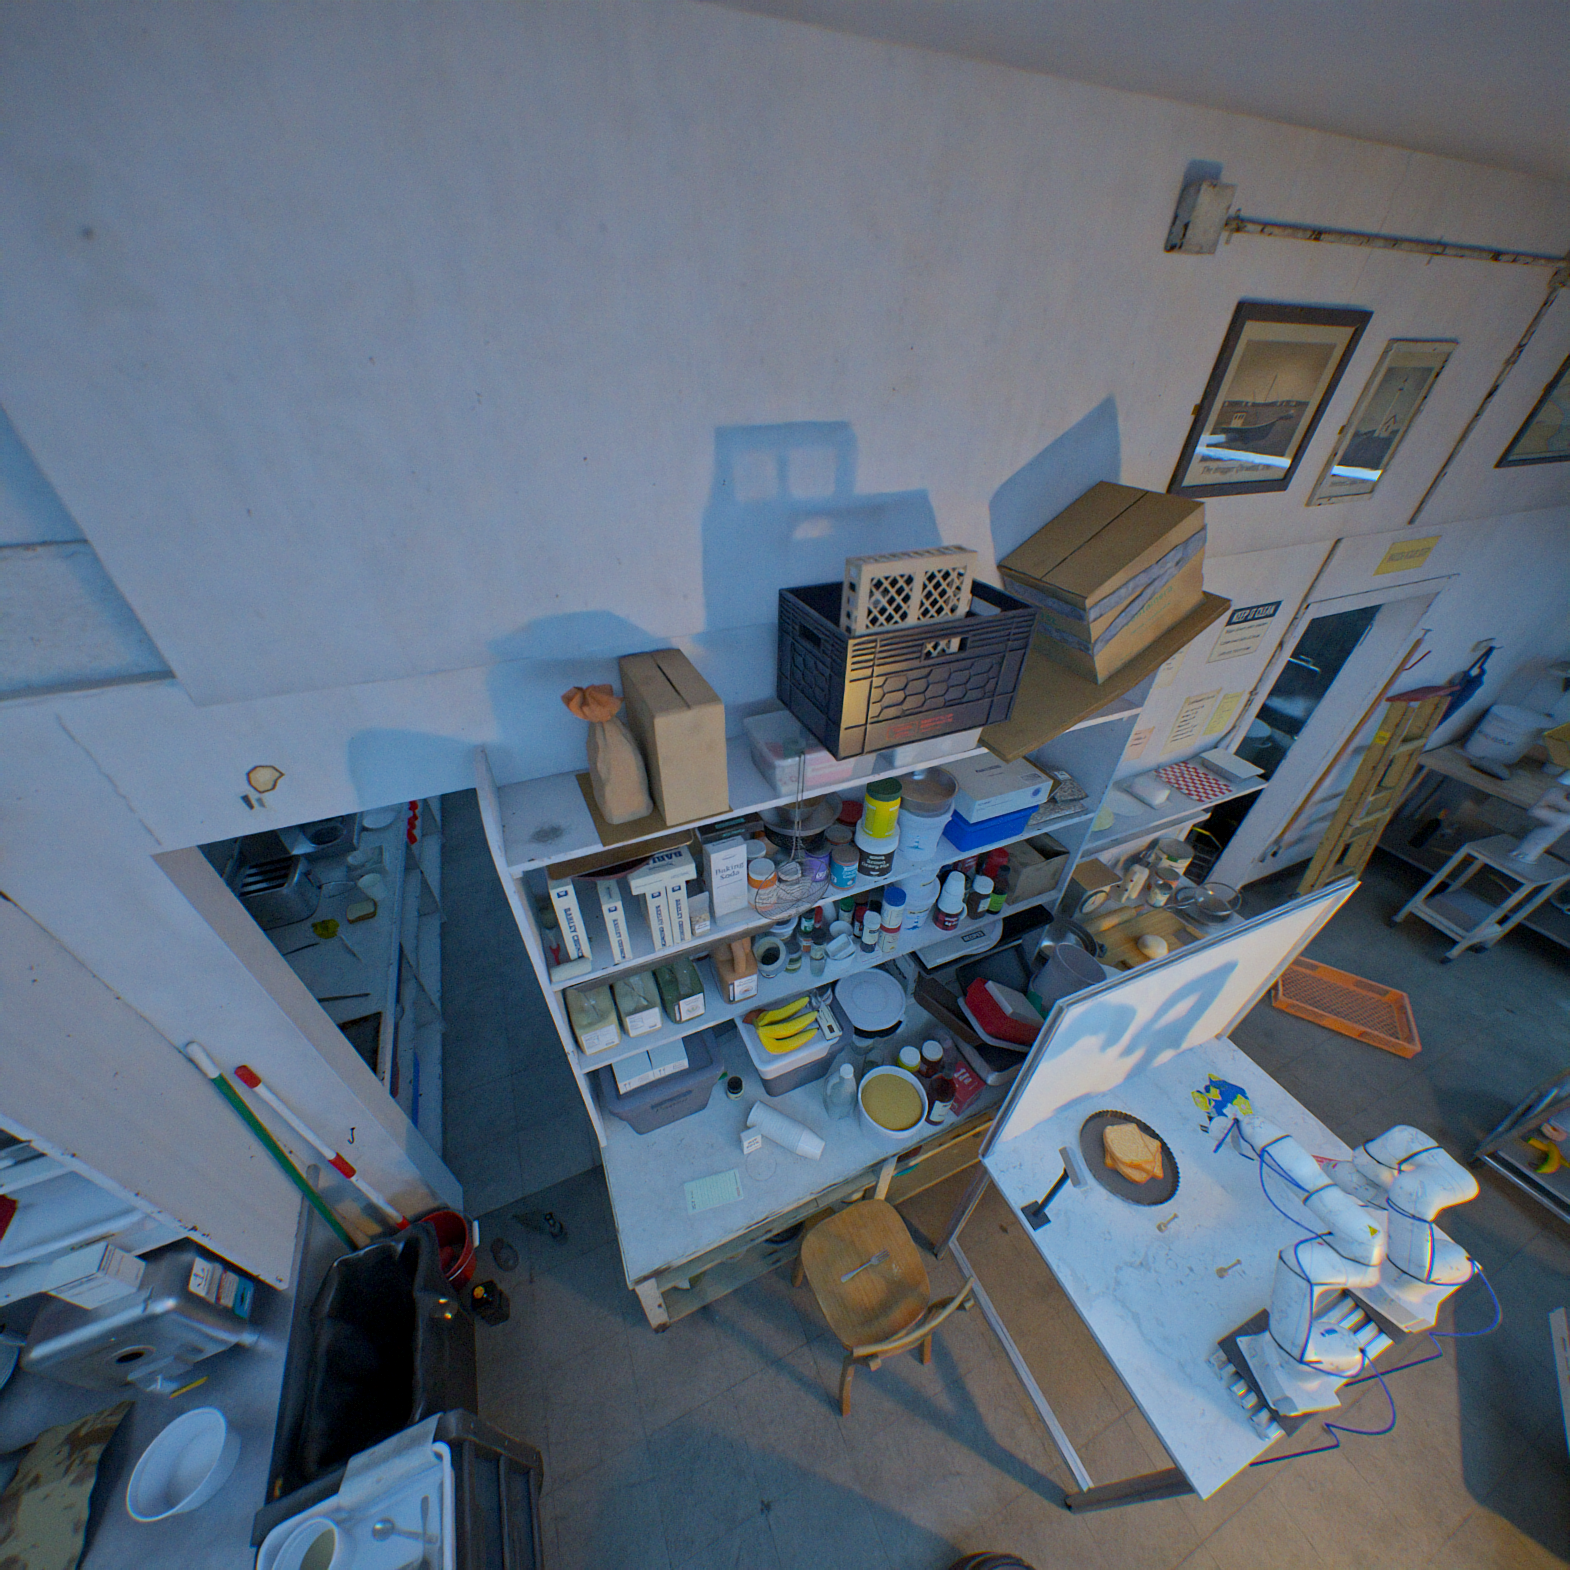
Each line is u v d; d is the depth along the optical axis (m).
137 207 0.746
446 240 0.866
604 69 0.833
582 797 1.406
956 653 1.279
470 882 4.075
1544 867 3.268
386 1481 1.311
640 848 1.419
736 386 1.117
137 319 0.795
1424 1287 1.383
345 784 1.294
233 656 1.045
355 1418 1.636
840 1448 2.001
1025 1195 1.782
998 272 1.186
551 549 1.149
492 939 3.689
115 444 0.850
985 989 2.086
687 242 0.973
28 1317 1.617
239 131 0.744
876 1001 2.198
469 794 4.867
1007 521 1.531
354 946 2.594
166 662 1.088
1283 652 2.500
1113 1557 1.827
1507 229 1.640
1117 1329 1.541
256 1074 1.640
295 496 0.958
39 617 0.988
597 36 0.814
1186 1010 1.846
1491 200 1.563
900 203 1.057
